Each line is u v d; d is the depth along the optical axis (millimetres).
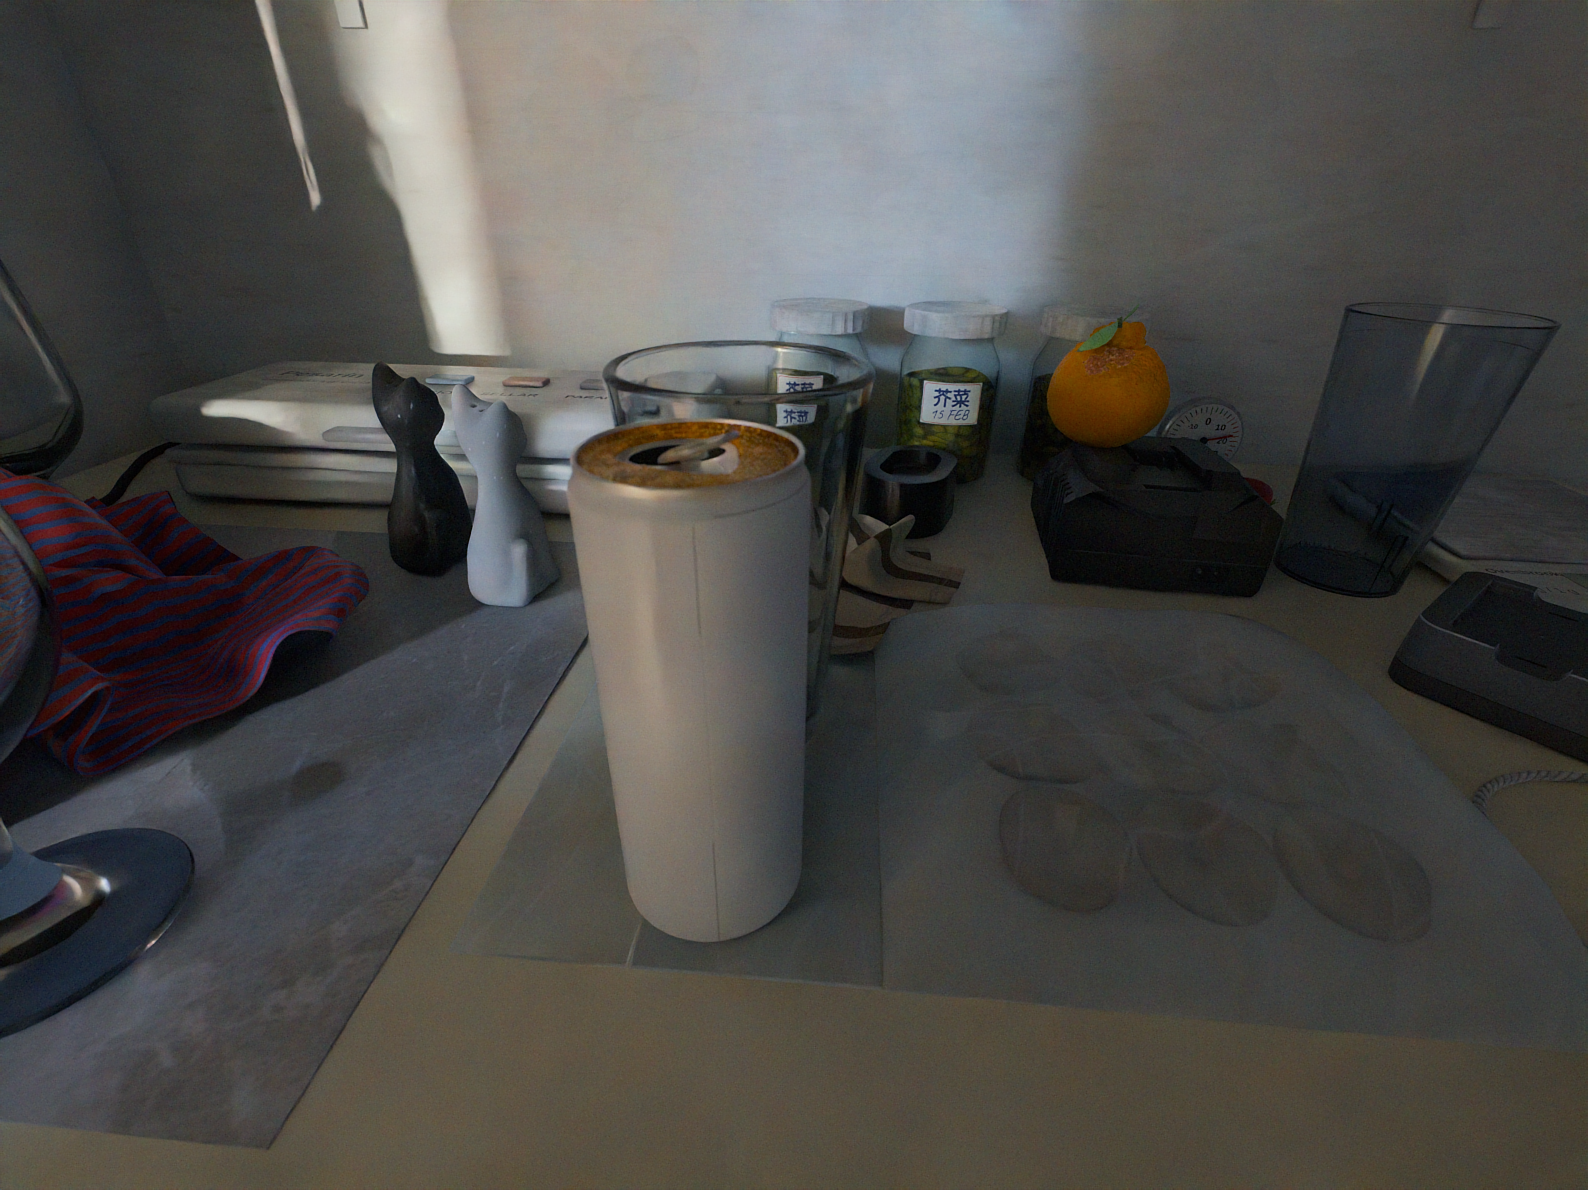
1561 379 583
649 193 572
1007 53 509
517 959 214
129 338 622
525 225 591
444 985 206
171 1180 165
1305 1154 173
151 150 586
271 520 490
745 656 166
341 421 468
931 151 542
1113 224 555
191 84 561
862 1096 183
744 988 207
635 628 161
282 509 506
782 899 220
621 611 160
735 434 156
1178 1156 172
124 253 614
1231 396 610
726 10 511
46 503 332
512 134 559
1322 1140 175
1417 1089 186
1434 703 329
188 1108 177
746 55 522
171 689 314
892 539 421
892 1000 204
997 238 567
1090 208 552
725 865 197
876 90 526
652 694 169
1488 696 313
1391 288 561
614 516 149
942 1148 173
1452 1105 183
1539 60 487
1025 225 561
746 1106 180
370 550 449
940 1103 181
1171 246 560
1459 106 503
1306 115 513
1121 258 566
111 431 611
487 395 493
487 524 373
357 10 524
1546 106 499
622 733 182
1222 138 523
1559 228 533
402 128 564
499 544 374
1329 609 403
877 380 628
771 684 175
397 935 219
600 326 625
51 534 331
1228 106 514
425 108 556
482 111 553
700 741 175
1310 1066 190
